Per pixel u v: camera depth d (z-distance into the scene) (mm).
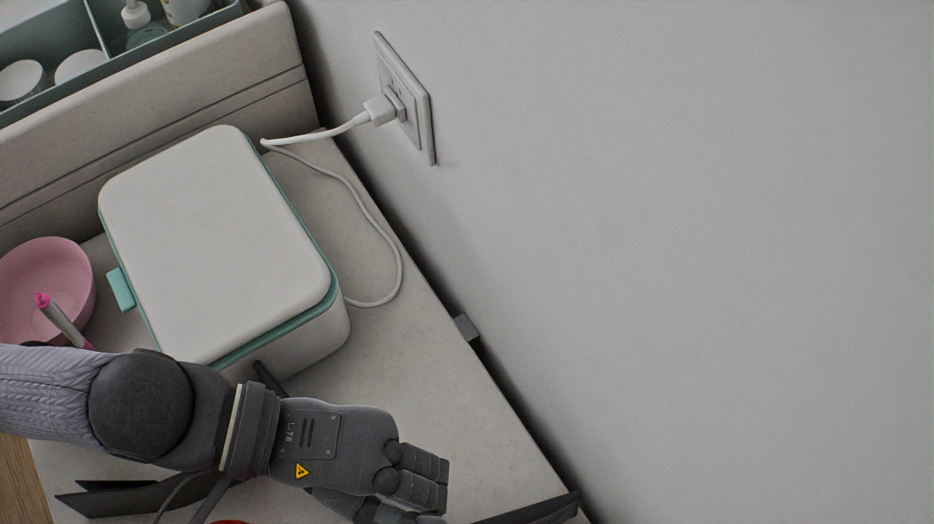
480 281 729
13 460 1546
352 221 869
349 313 809
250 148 794
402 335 795
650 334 457
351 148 972
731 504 460
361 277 831
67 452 732
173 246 732
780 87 267
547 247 540
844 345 299
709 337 395
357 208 878
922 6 198
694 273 380
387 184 885
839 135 252
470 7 468
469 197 642
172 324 688
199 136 803
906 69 214
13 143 743
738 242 335
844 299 287
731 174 317
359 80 784
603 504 708
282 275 713
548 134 456
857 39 225
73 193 833
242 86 860
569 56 391
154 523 496
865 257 266
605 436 615
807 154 270
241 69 842
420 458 533
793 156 278
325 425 525
